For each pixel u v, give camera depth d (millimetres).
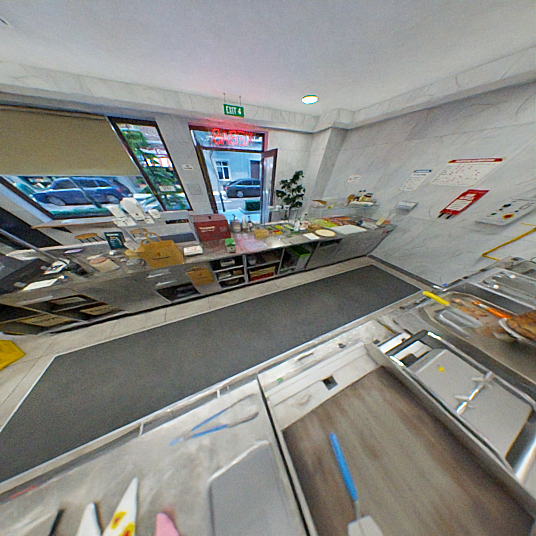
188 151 2208
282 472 370
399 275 2303
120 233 1203
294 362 757
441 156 1615
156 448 400
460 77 1366
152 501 336
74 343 1342
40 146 1779
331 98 1846
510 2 800
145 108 1716
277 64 1279
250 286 2041
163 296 1494
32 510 326
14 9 867
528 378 533
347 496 354
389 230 2224
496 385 530
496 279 1033
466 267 1708
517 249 1382
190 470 371
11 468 777
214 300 1810
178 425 437
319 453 408
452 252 1772
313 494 356
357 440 429
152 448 400
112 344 1340
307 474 380
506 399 498
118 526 306
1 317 1113
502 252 1460
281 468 375
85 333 1425
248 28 963
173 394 1043
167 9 856
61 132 1754
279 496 341
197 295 1722
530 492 330
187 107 1867
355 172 2511
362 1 804
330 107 2097
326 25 937
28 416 943
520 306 813
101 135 1878
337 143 2513
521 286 956
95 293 1144
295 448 415
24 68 1341
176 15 889
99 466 375
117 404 995
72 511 325
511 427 442
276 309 1704
